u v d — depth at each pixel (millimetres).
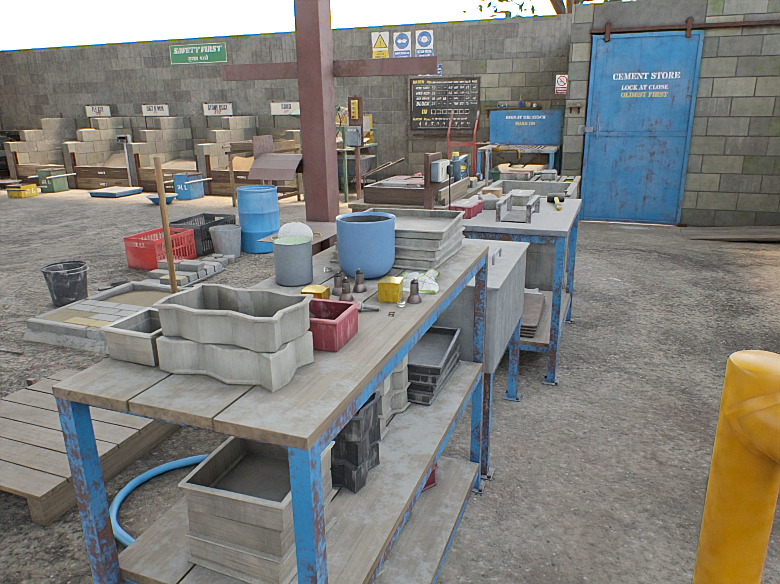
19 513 2109
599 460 2371
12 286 4819
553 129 7240
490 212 3260
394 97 9833
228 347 996
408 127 9727
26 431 2408
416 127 9656
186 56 10995
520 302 2641
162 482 2273
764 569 1808
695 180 6549
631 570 1813
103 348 3499
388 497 1353
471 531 1990
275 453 1280
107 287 4591
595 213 6997
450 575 1805
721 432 755
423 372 1755
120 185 10262
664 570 1811
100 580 1127
